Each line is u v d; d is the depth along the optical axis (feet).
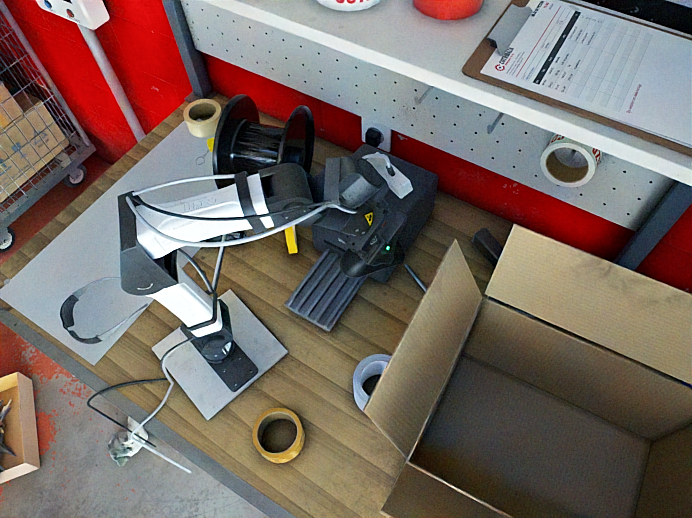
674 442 2.903
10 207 7.100
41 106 7.064
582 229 3.822
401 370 2.291
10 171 7.069
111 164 8.335
